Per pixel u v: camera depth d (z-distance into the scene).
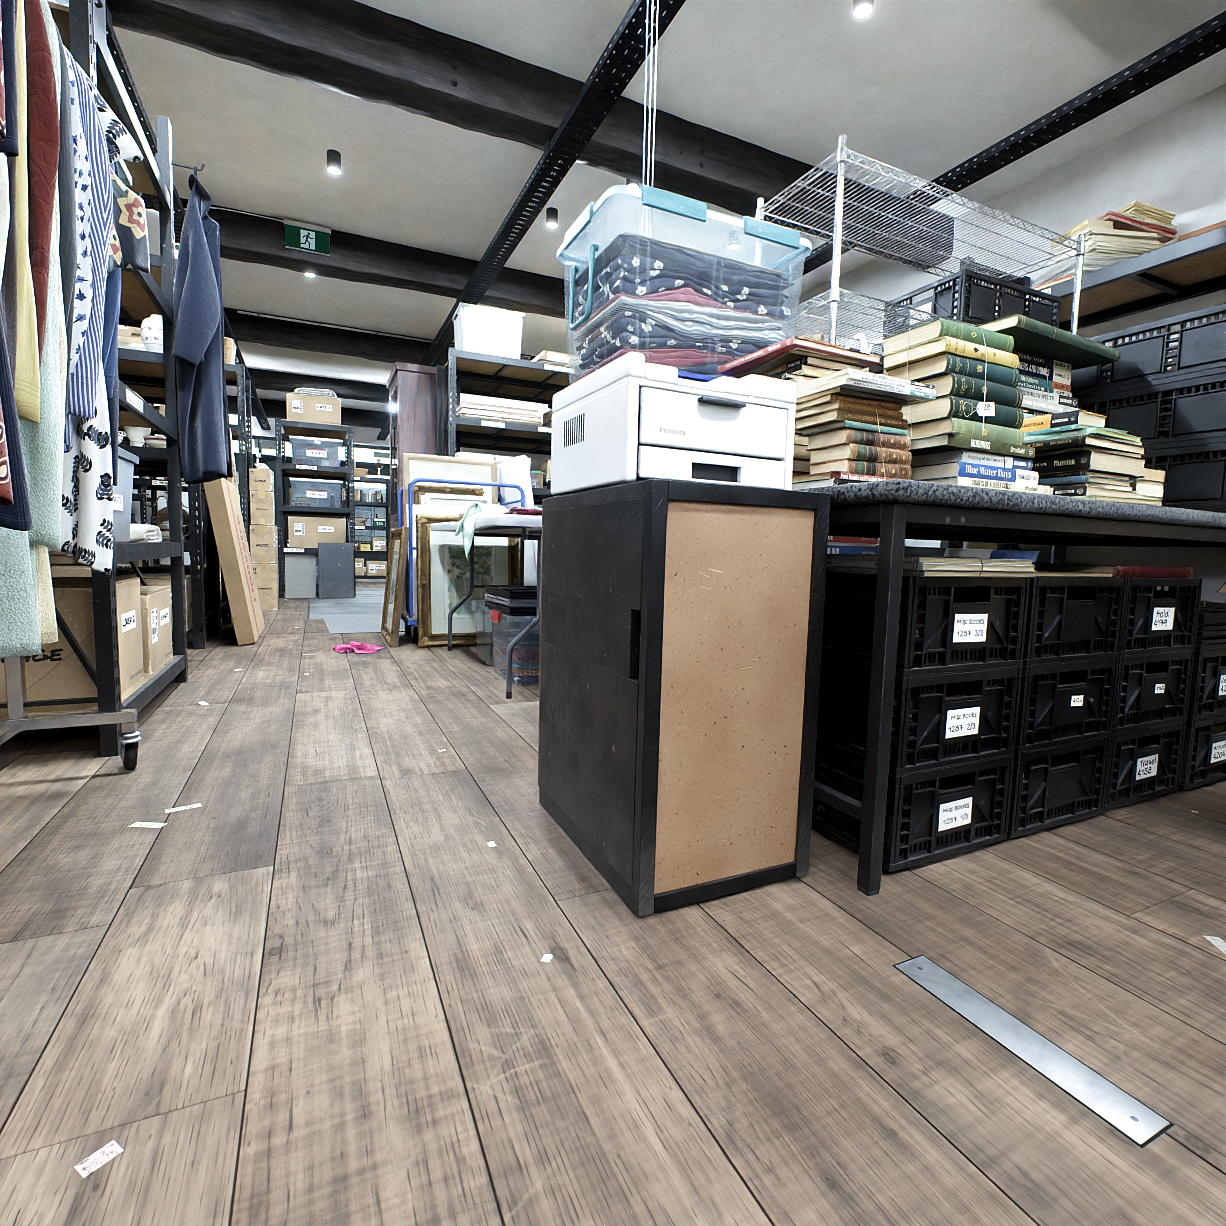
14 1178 0.596
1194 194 3.250
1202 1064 0.772
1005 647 1.313
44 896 1.071
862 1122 0.685
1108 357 1.772
